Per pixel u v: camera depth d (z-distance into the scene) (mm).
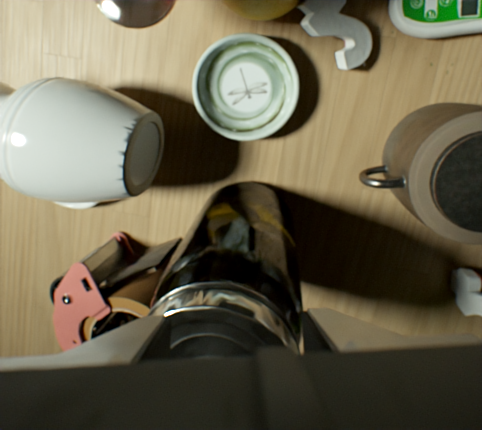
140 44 302
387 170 282
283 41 290
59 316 292
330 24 254
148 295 288
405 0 256
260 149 310
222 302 150
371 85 290
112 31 302
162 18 296
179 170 321
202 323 150
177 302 154
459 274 300
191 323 150
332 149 304
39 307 364
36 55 313
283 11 246
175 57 301
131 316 350
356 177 306
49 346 372
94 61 309
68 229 343
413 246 313
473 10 255
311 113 299
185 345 153
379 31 282
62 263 351
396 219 310
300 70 293
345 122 298
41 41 310
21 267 357
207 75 288
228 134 286
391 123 295
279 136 306
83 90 240
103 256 306
